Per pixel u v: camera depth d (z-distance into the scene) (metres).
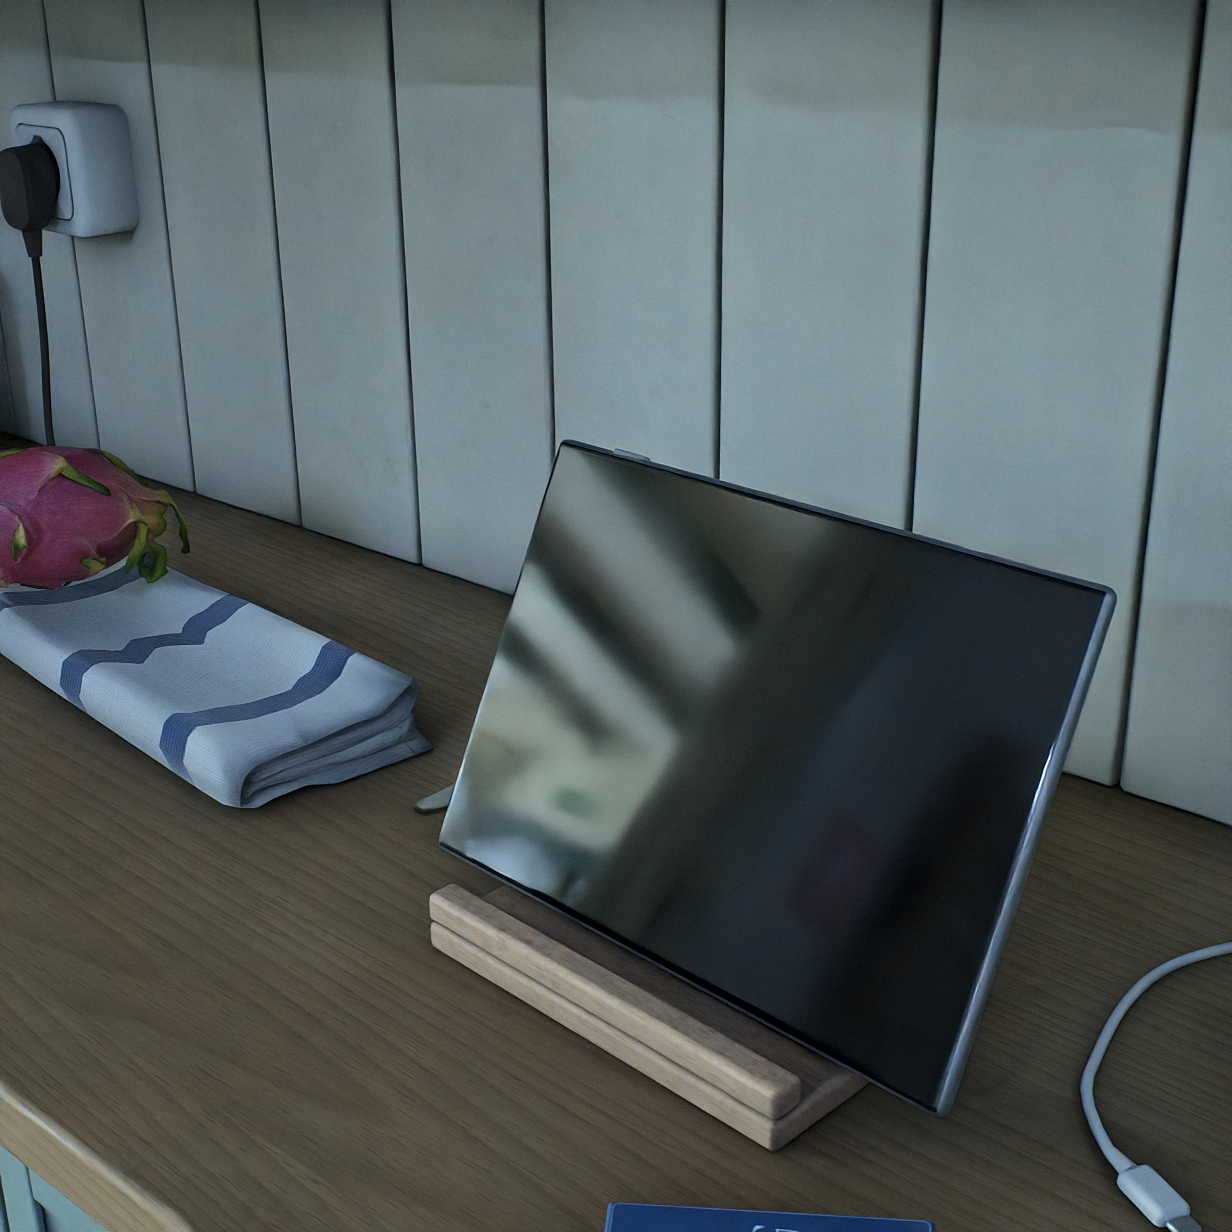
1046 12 0.673
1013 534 0.751
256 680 0.834
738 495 0.613
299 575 1.021
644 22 0.803
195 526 1.107
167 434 1.168
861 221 0.756
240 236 1.052
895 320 0.759
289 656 0.844
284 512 1.104
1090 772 0.760
